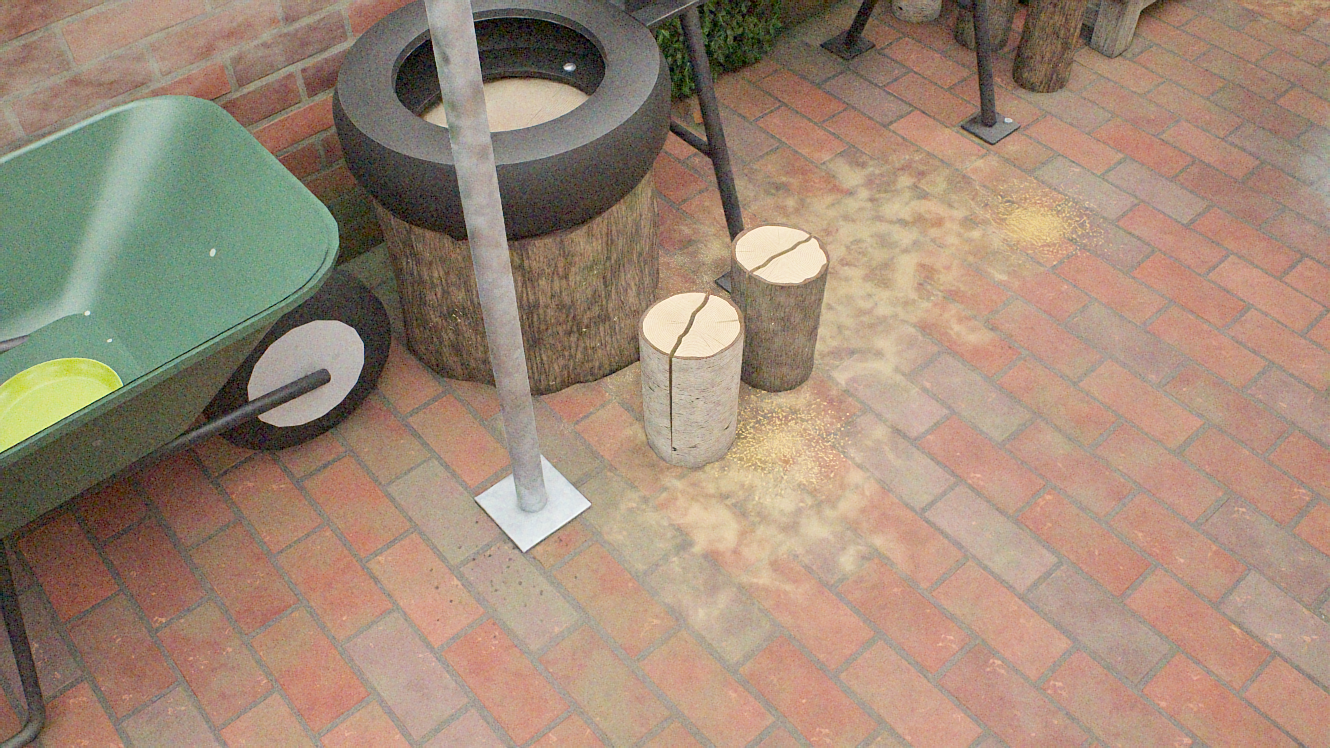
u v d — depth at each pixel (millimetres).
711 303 1856
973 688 1701
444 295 1940
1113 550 1852
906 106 2637
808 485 1948
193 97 1766
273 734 1673
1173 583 1810
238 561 1869
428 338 2048
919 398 2068
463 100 1308
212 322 1651
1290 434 2001
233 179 1690
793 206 2416
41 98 1731
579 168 1723
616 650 1756
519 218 1745
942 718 1672
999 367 2113
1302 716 1659
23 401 1653
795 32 2840
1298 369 2096
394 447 2017
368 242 2338
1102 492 1926
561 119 1747
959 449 1992
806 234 1963
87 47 1734
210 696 1713
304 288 1487
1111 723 1661
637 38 1884
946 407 2056
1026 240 2335
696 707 1691
